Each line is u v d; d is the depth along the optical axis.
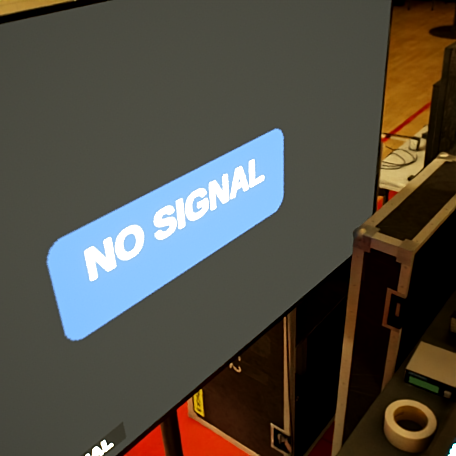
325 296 2.102
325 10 1.167
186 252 1.068
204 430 2.319
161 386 1.137
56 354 0.902
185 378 1.192
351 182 1.490
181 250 1.055
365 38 1.320
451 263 1.900
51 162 0.788
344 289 2.131
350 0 1.225
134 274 0.980
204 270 1.127
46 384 0.906
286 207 1.286
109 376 1.012
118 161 0.877
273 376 1.894
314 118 1.260
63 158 0.801
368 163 1.531
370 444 1.351
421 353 1.528
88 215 0.865
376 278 1.430
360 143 1.461
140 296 1.009
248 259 1.234
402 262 1.356
